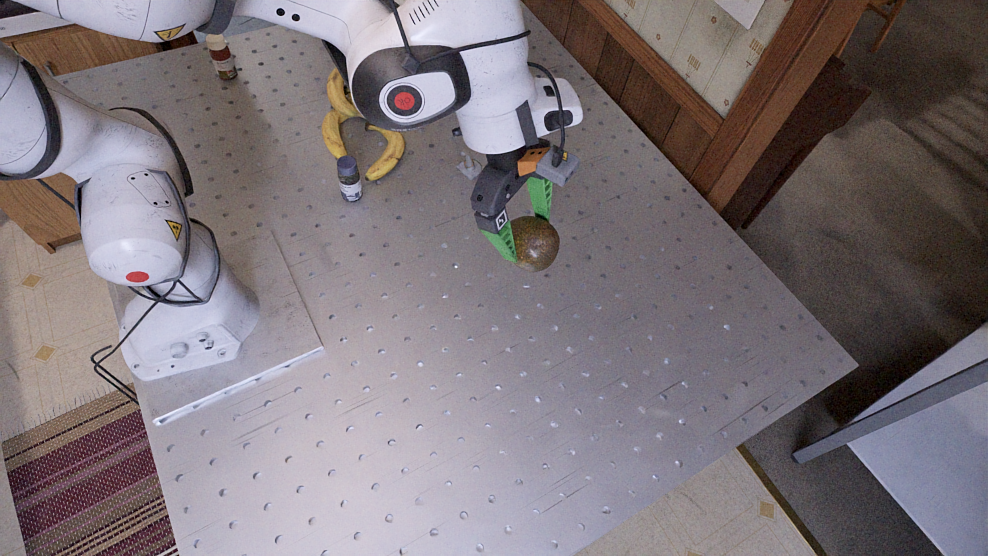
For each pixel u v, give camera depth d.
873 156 2.738
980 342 1.945
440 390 0.983
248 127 1.267
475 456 0.929
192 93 1.306
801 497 1.838
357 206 1.178
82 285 2.002
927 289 2.338
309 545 0.839
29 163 0.583
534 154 0.631
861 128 2.840
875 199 2.586
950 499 1.646
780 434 1.945
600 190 1.263
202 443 0.901
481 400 0.981
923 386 1.835
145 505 1.647
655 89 1.542
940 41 3.315
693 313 1.114
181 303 0.822
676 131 1.531
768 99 1.244
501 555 0.855
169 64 1.350
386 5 0.538
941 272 2.393
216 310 0.905
